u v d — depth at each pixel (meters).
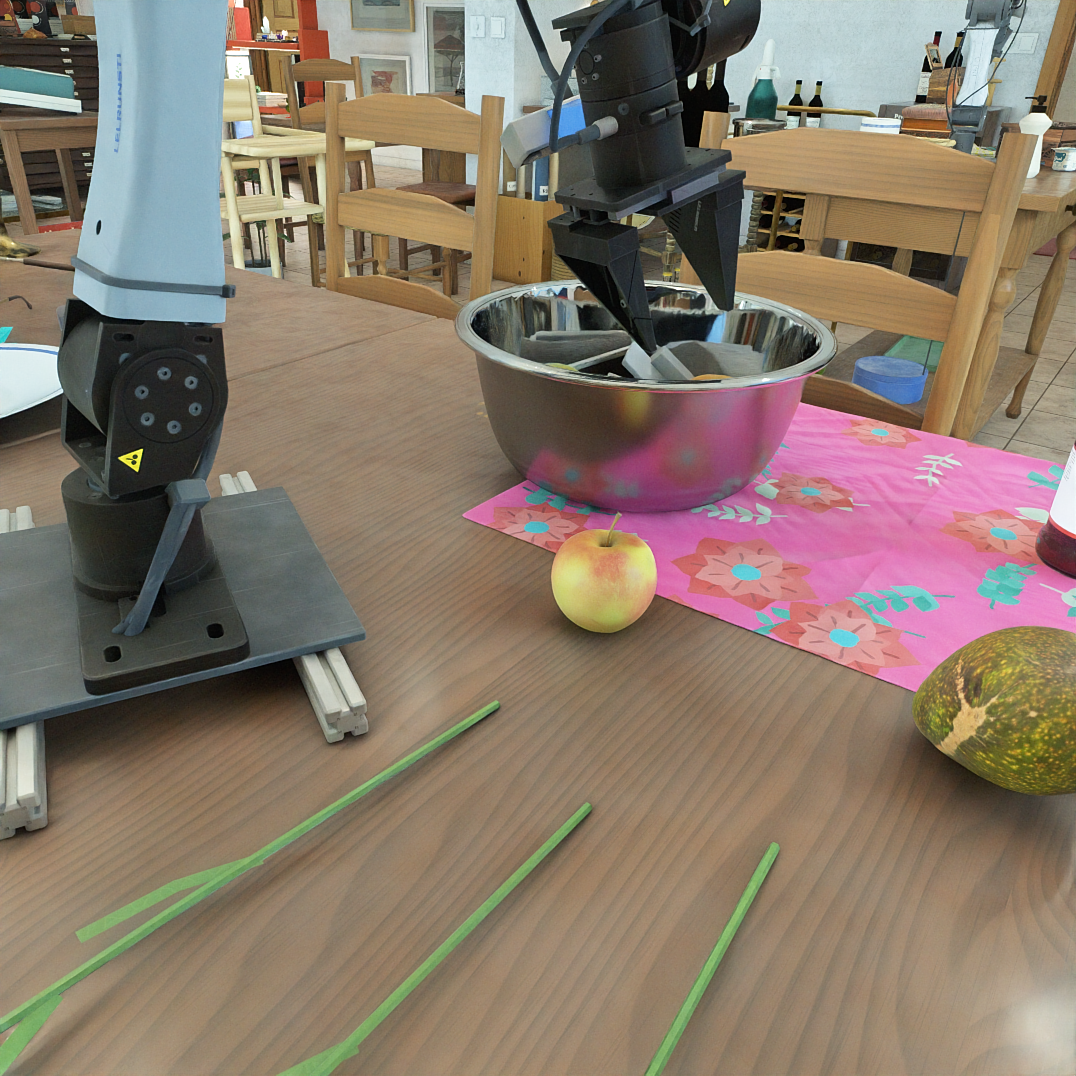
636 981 0.326
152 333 0.421
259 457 0.716
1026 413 3.041
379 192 1.486
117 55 0.388
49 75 3.036
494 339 0.721
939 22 4.366
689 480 0.605
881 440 0.784
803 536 0.625
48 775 0.407
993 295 2.066
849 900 0.360
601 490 0.615
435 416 0.805
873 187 1.036
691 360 0.782
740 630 0.524
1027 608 0.553
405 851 0.374
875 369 2.462
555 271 4.218
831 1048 0.307
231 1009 0.312
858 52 4.617
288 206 2.795
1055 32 4.108
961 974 0.333
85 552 0.461
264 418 0.789
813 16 4.677
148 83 0.379
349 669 0.449
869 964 0.335
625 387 0.544
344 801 0.386
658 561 0.589
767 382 0.557
